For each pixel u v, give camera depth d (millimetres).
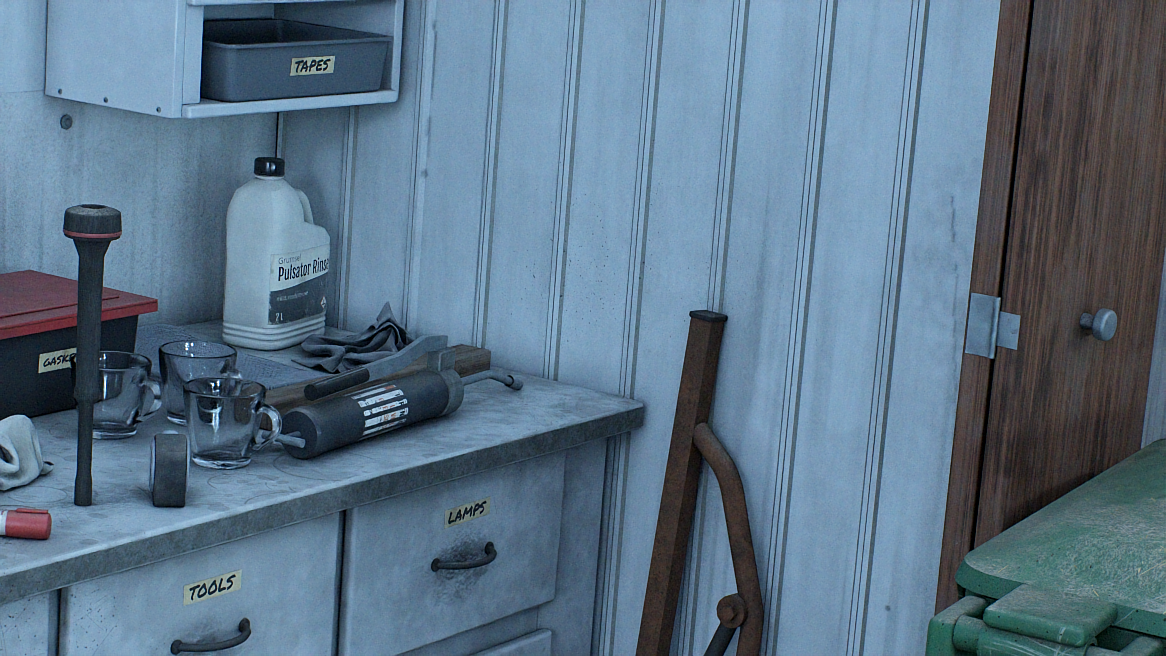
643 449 3209
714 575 3169
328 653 2803
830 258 3014
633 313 3187
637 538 3232
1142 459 2623
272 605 2710
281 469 2747
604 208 3198
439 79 3329
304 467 2761
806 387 3056
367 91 3282
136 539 2478
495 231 3305
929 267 2937
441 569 2945
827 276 3020
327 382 2807
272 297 3278
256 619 2693
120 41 3051
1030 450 2661
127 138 3275
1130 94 2683
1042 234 2593
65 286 3006
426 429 2962
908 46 2915
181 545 2530
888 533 3014
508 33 3253
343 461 2797
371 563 2836
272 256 3266
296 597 2740
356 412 2835
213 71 3074
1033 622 2100
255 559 2674
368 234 3434
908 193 2940
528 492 3061
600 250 3210
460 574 2978
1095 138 2642
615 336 3213
